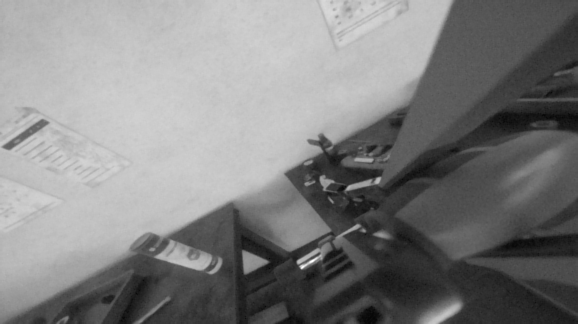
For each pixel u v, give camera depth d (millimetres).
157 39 475
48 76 462
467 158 56
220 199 837
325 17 541
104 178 643
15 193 596
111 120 551
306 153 815
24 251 728
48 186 612
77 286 835
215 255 544
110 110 536
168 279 556
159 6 443
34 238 707
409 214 51
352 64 643
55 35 426
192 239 689
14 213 631
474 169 51
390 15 583
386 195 427
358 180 518
